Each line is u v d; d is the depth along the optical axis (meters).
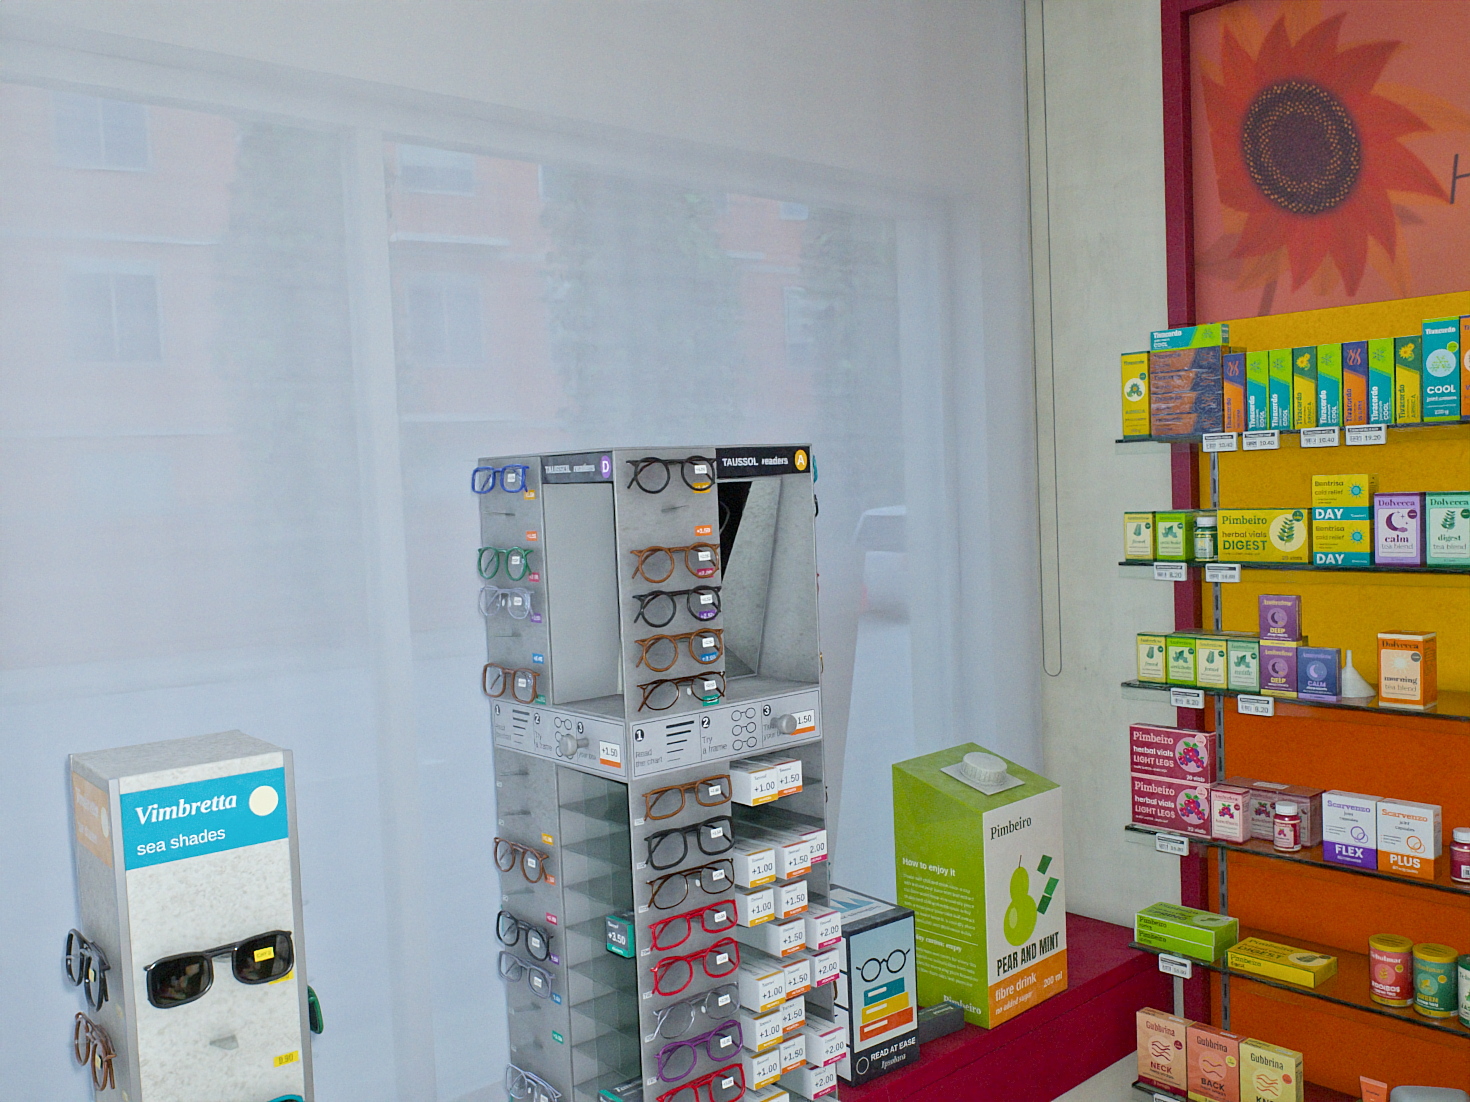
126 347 1.702
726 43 2.389
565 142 2.156
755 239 2.445
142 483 1.718
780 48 2.480
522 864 1.748
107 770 1.215
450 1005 2.037
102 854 1.217
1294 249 2.632
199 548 1.768
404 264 1.965
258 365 1.819
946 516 2.834
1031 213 3.027
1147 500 2.907
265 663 1.832
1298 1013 2.740
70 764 1.298
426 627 1.999
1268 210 2.666
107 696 1.693
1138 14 2.840
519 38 2.094
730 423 2.410
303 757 1.871
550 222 2.139
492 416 2.071
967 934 2.519
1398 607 2.533
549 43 2.132
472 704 2.055
